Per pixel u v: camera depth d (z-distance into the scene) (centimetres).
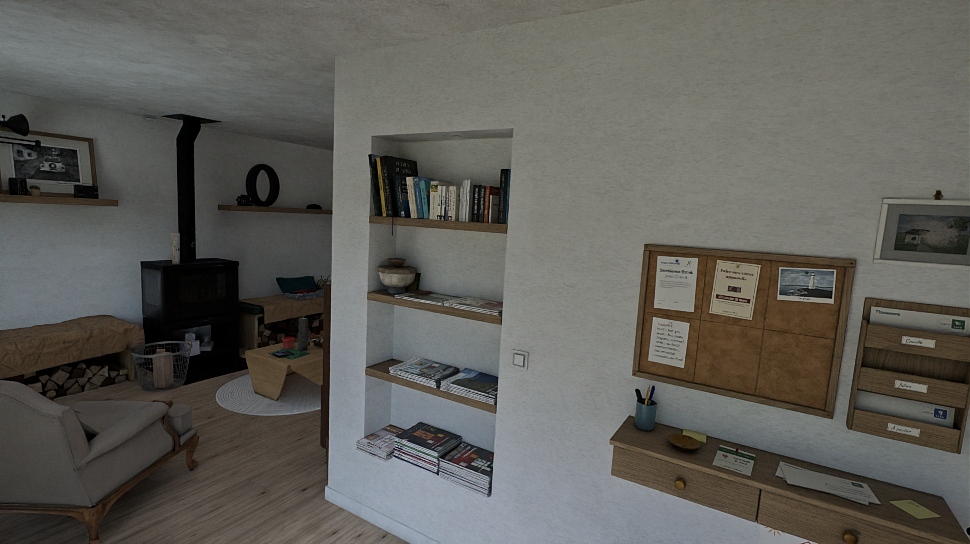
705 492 148.6
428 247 255.2
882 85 137.7
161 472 299.3
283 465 315.0
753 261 157.1
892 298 140.1
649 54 170.1
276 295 609.4
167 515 259.2
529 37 193.5
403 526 249.3
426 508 241.6
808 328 150.6
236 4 192.3
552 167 192.5
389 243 262.3
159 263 463.9
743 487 142.9
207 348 505.8
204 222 535.2
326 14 197.3
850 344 146.1
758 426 160.8
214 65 281.1
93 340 409.0
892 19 135.6
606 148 180.6
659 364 175.3
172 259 465.7
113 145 455.1
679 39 164.7
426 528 242.6
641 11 170.5
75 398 400.0
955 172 131.1
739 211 159.1
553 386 199.5
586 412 192.7
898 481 142.5
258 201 580.9
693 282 167.1
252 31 221.7
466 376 237.4
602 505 192.1
